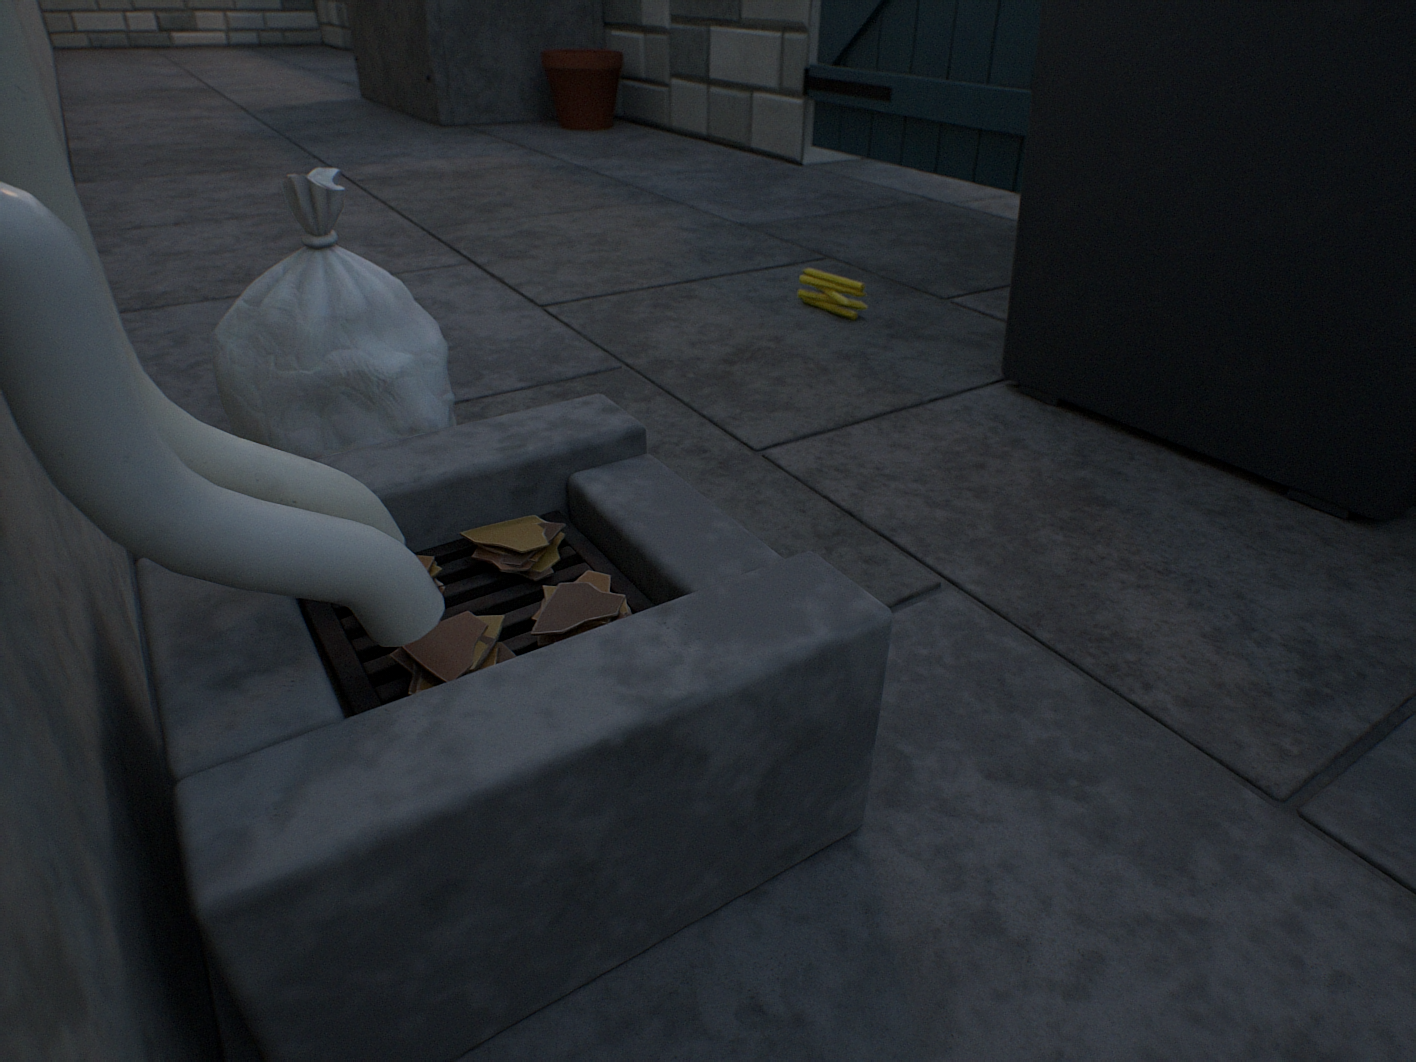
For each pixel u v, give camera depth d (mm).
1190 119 865
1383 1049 438
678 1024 443
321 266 796
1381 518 857
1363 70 743
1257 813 566
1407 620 746
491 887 380
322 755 365
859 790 521
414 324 844
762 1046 435
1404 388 800
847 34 2289
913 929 491
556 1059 427
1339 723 638
